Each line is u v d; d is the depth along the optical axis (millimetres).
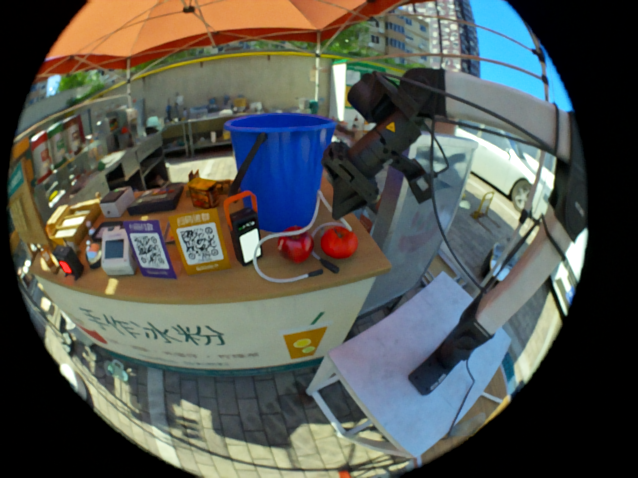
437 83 160
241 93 3995
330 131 469
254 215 382
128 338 446
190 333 447
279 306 434
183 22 1469
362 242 493
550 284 686
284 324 491
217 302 354
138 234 326
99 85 2690
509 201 2537
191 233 360
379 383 233
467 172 619
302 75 4059
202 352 537
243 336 494
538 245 96
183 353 534
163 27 1399
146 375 627
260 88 4033
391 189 546
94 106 2835
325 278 399
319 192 381
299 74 4034
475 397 111
